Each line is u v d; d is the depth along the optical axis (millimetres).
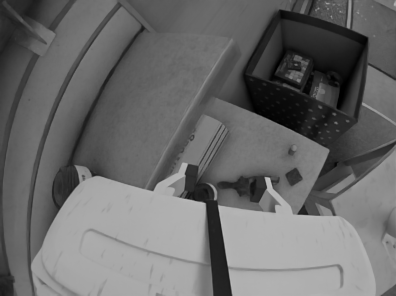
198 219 85
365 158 568
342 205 334
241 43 637
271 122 487
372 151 493
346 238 71
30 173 222
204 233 78
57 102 235
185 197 506
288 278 58
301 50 940
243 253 69
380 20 840
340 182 739
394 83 792
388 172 278
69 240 59
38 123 211
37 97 192
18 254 209
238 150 515
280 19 784
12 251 193
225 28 511
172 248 69
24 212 223
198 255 67
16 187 199
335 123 607
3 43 92
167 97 205
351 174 714
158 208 88
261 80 704
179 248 70
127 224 76
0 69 116
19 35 118
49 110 221
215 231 75
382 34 843
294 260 64
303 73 907
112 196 89
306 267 60
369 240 263
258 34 714
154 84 223
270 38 787
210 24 450
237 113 542
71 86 238
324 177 877
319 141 910
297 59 940
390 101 814
